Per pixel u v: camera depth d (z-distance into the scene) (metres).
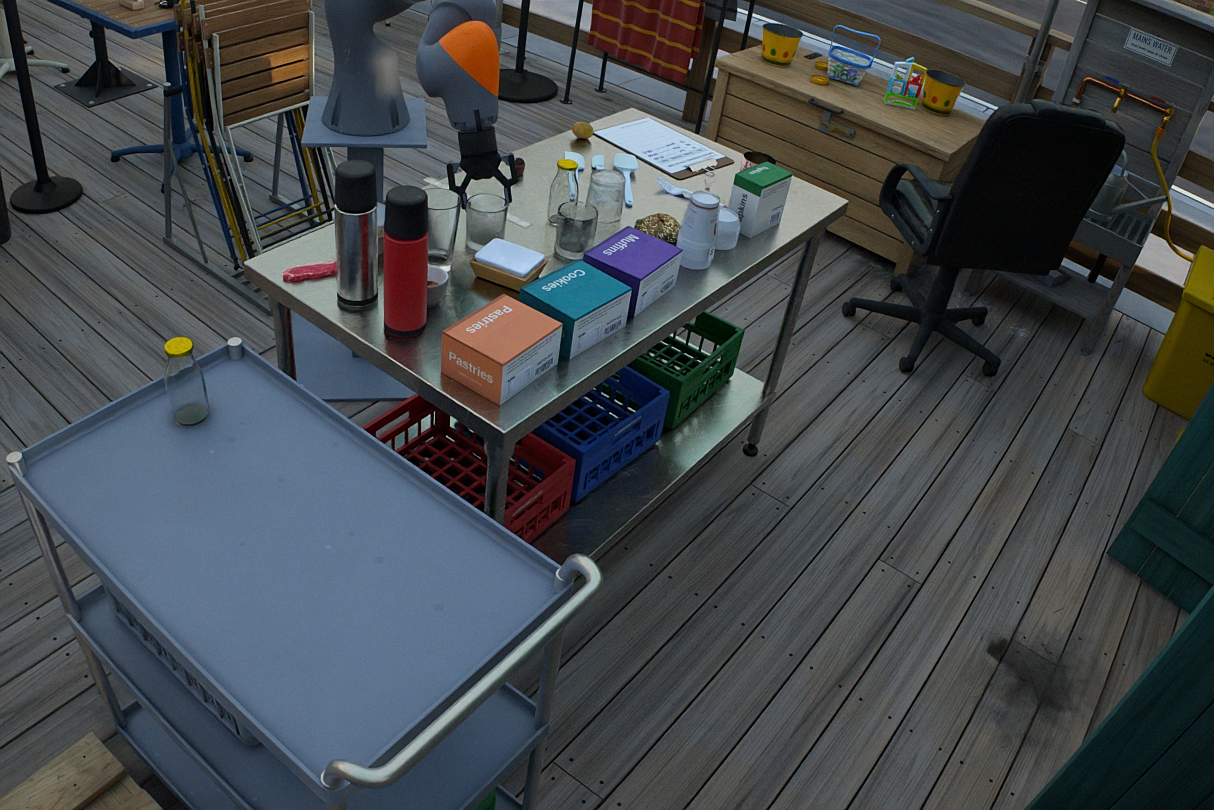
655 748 2.069
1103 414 3.352
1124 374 3.601
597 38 4.575
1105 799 1.531
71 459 1.332
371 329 1.666
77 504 1.268
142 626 1.464
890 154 3.681
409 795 1.383
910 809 2.016
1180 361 3.324
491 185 2.149
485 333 1.556
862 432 3.054
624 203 2.167
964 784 2.081
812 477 2.850
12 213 3.404
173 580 1.199
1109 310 3.540
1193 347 3.265
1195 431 2.393
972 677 2.331
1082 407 3.366
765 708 2.224
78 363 2.774
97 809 1.623
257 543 1.271
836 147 3.813
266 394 1.509
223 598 1.191
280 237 3.480
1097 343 3.758
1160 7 3.096
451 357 1.564
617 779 1.997
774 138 3.971
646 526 2.599
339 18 2.235
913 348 3.322
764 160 2.296
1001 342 3.631
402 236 1.527
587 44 4.627
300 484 1.369
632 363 2.501
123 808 1.615
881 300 3.732
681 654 2.282
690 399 2.546
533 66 5.226
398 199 1.498
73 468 1.319
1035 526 2.814
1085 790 1.545
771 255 2.092
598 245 1.829
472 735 1.481
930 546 2.686
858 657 2.341
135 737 1.726
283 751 1.018
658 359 2.786
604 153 2.367
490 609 1.247
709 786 2.011
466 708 1.028
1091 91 3.539
